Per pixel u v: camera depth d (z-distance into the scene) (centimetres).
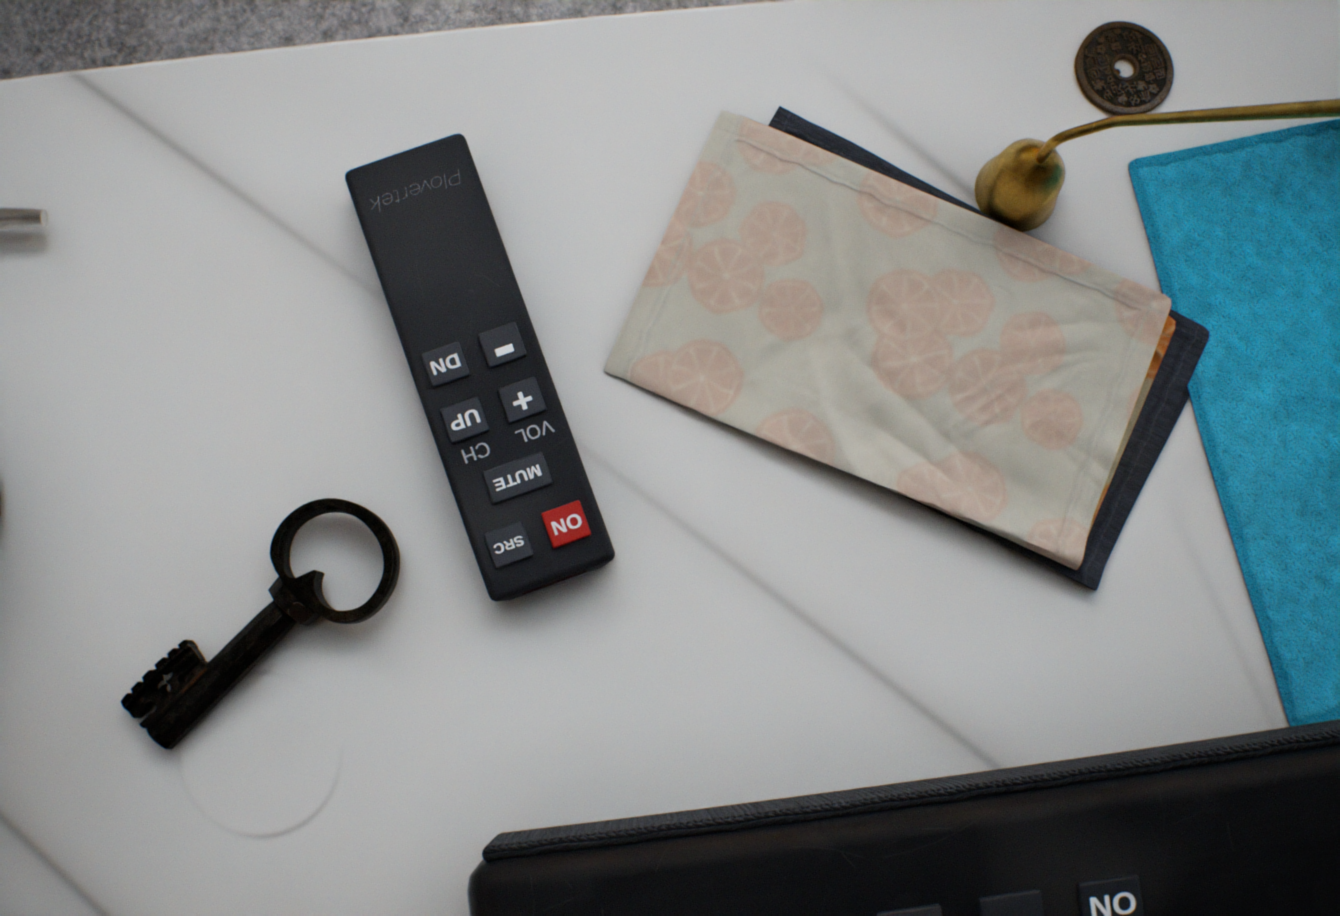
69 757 51.8
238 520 53.3
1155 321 55.2
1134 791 46.9
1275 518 54.4
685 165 55.9
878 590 53.7
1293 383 55.3
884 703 53.1
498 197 55.5
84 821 51.5
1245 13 57.7
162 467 53.5
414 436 54.0
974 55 57.0
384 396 54.2
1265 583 54.1
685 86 56.4
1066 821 46.6
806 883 46.0
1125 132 56.8
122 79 55.7
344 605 53.0
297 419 54.0
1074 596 53.9
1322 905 46.4
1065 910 46.2
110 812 51.6
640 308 54.6
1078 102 56.9
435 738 52.4
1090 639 53.7
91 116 55.5
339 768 52.1
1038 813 46.7
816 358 54.5
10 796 51.5
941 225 55.4
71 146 55.3
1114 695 53.4
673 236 55.2
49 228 54.8
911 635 53.5
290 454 53.8
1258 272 55.9
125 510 53.2
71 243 54.7
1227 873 46.5
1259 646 53.9
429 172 53.5
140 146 55.4
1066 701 53.4
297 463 53.7
